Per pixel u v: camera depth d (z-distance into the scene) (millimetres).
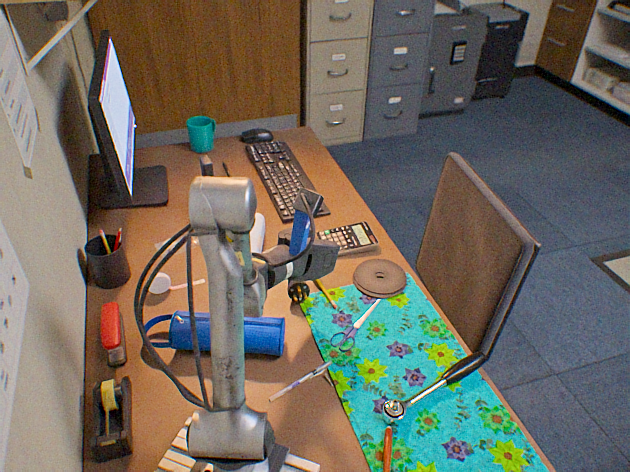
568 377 1943
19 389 650
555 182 3031
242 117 3083
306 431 935
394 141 3395
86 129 1756
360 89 3159
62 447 789
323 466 885
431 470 879
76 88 1669
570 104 3910
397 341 1099
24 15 1114
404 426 942
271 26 2826
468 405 980
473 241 1324
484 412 968
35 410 696
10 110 851
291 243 963
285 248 975
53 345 845
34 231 860
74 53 2631
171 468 836
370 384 1012
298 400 986
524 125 3616
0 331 588
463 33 3331
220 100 2976
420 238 2590
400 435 928
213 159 1695
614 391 1899
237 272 668
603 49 3725
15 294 664
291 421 951
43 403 736
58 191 1116
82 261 1241
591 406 1847
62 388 851
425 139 3425
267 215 1455
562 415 1816
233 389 717
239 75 2927
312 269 1026
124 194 1279
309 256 1026
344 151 3277
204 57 2805
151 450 902
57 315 907
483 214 1266
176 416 954
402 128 3427
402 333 1117
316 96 3093
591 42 3816
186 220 1430
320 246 1010
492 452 906
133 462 885
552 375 1949
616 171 3142
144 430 931
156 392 994
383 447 902
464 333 1392
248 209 622
